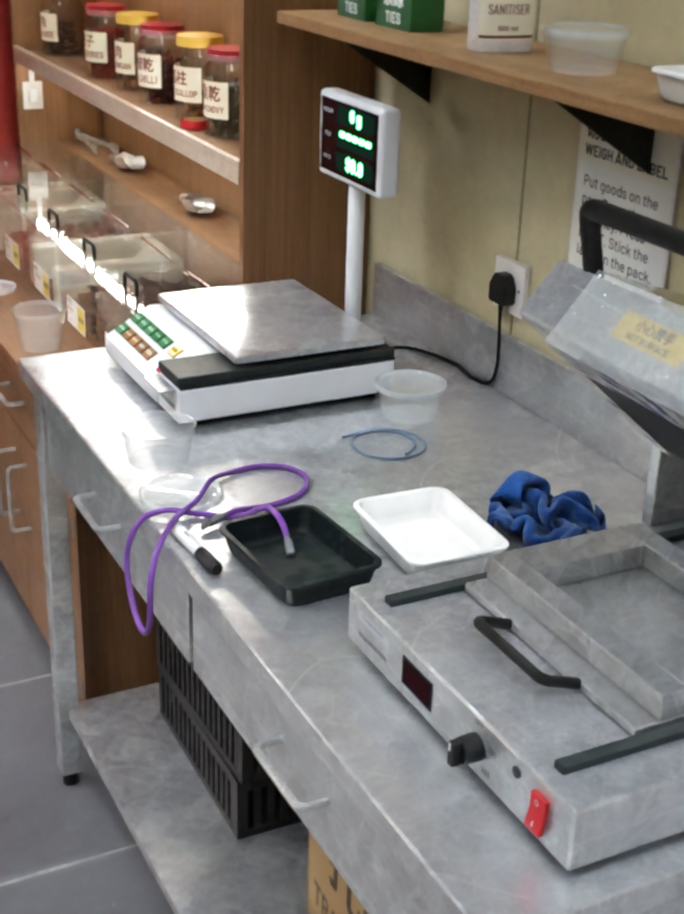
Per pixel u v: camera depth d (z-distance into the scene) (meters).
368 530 1.745
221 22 3.027
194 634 1.764
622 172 1.884
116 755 2.456
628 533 1.533
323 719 1.380
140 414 2.107
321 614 1.570
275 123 2.428
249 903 2.122
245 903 2.122
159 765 2.433
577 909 1.144
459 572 1.518
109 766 2.426
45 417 2.332
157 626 2.486
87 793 2.637
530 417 2.146
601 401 1.997
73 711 2.576
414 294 2.451
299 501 1.842
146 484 1.876
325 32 2.150
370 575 1.616
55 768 2.705
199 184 3.308
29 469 2.850
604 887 1.168
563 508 1.774
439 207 2.352
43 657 3.072
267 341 2.122
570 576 1.472
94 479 2.094
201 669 1.760
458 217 2.301
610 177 1.909
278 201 2.488
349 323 2.217
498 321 2.193
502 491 1.785
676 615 1.422
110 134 3.877
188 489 1.866
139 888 2.401
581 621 1.350
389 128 2.095
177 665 2.417
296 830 2.283
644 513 1.642
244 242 2.488
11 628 3.181
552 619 1.377
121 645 2.699
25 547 3.013
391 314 2.542
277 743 1.530
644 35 1.809
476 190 2.237
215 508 1.815
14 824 2.547
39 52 3.728
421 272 2.444
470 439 2.057
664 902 1.196
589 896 1.157
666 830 1.208
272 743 1.527
